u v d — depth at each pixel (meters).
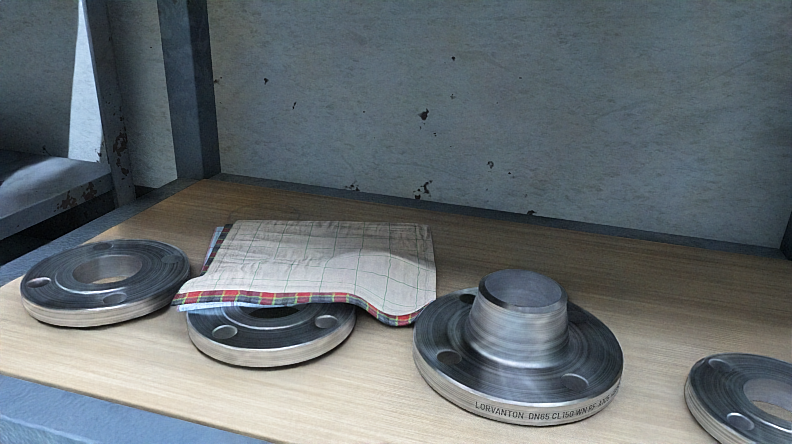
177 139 0.903
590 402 0.445
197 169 0.914
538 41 0.809
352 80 0.902
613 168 0.844
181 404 0.451
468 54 0.840
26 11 1.015
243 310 0.560
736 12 0.733
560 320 0.477
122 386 0.467
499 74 0.839
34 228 1.204
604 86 0.807
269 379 0.482
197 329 0.502
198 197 0.845
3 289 0.595
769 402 0.478
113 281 0.618
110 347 0.513
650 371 0.511
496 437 0.432
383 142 0.926
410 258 0.652
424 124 0.897
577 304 0.611
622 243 0.755
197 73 0.861
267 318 0.565
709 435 0.442
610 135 0.829
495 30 0.818
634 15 0.765
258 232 0.731
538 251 0.724
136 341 0.523
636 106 0.805
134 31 0.973
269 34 0.911
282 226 0.750
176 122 0.893
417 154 0.918
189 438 0.422
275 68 0.929
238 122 0.983
